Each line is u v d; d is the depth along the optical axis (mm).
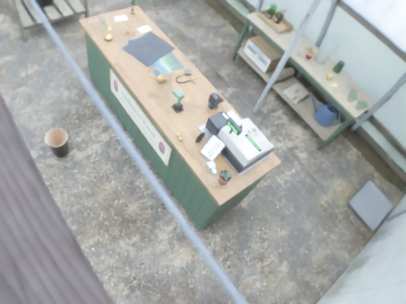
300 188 3507
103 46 2787
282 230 3165
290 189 3468
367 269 2642
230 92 4099
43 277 221
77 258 234
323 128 3851
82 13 4080
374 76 3508
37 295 213
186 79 2782
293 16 4100
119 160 3185
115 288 2516
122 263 2642
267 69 4116
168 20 4676
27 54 3691
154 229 2876
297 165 3682
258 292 2762
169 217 2974
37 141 3083
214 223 3044
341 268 3069
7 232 229
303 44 3744
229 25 4972
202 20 4880
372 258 2788
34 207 245
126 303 2471
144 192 3057
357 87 3524
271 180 3476
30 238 232
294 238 3145
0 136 267
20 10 3770
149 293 2557
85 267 233
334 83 3446
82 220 2764
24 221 237
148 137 2848
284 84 4142
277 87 4072
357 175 3821
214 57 4423
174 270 2712
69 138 3189
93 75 3485
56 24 4105
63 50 196
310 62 3561
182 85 2729
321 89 3448
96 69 3283
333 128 3896
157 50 2908
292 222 3243
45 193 253
